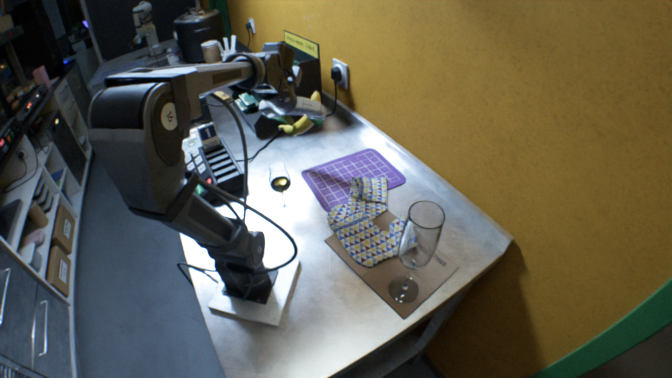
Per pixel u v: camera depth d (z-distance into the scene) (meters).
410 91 0.710
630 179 0.325
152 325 1.324
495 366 0.772
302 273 0.581
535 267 0.551
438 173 0.737
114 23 2.395
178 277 1.557
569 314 0.492
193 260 0.599
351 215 0.676
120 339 1.238
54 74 1.963
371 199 0.716
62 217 1.520
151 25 2.118
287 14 1.133
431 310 0.515
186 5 2.732
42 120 1.695
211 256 0.448
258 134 0.946
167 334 1.297
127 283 1.500
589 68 0.330
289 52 0.531
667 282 0.284
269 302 0.521
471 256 0.599
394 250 0.601
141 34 2.082
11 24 1.211
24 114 1.289
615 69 0.294
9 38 1.139
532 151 0.478
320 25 0.948
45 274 1.182
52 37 1.894
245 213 0.403
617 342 0.379
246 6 1.561
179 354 1.226
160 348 1.236
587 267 0.434
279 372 0.435
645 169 0.299
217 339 0.473
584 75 0.342
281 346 0.470
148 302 1.423
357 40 0.809
